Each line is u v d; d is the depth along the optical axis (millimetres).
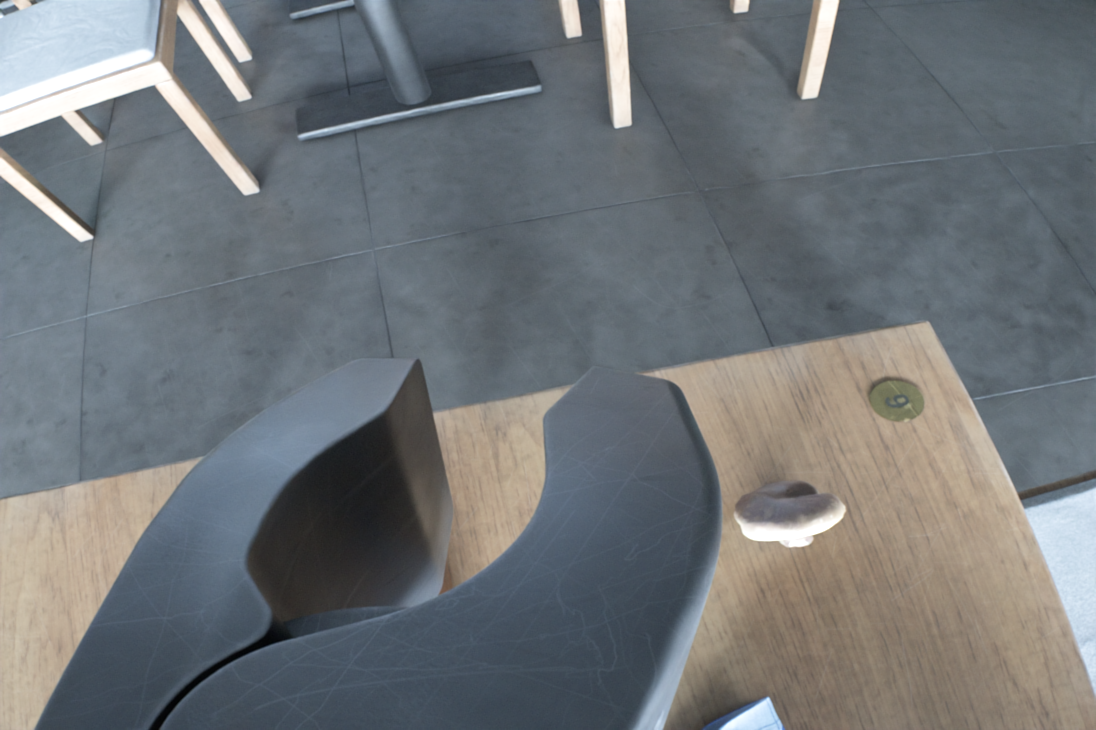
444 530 185
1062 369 1164
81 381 1437
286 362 1379
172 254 1528
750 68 1513
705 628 403
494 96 1544
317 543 126
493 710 81
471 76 1570
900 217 1318
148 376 1415
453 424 471
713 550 100
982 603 385
